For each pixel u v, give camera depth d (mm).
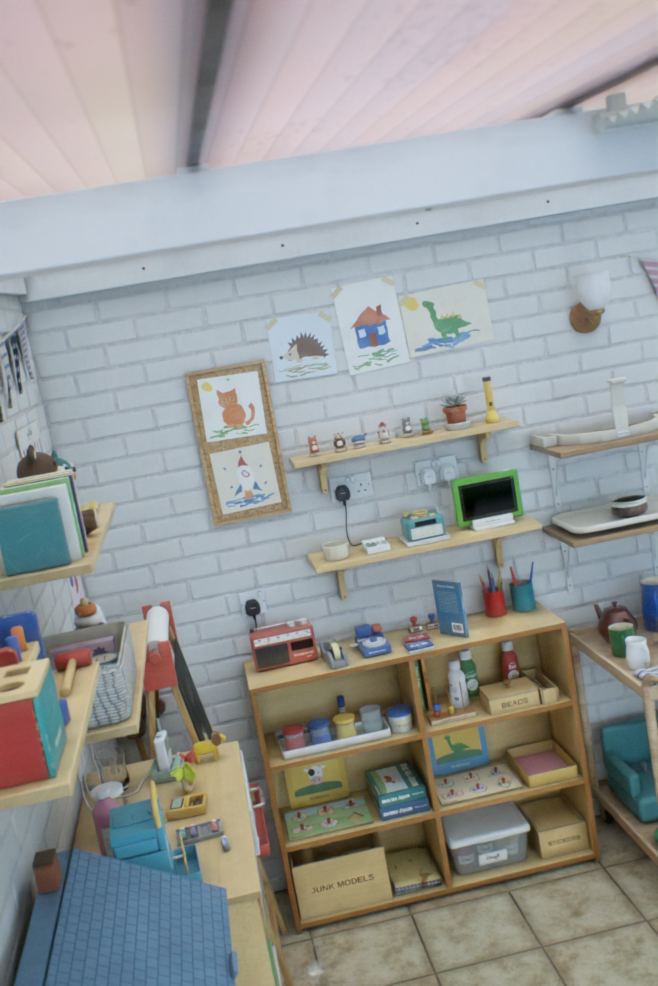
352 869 3515
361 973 3238
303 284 3527
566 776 3576
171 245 1352
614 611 3608
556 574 3782
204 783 2675
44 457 2294
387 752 3772
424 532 3488
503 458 3701
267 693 3682
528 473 3719
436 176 1388
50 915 1799
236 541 3604
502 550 3742
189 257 3417
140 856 2117
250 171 1354
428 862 3679
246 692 3677
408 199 1387
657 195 3609
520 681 3613
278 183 1361
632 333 3707
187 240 1354
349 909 3531
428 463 3654
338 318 3553
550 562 3774
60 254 1334
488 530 3523
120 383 3482
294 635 3513
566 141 1407
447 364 3629
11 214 1320
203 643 3636
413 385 3621
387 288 3564
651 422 3519
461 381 3642
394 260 3557
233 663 3657
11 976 1733
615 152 1418
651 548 3823
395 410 3624
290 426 3582
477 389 3654
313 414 3587
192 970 1769
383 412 3619
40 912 1814
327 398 3587
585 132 1409
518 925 3342
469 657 3693
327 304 3545
